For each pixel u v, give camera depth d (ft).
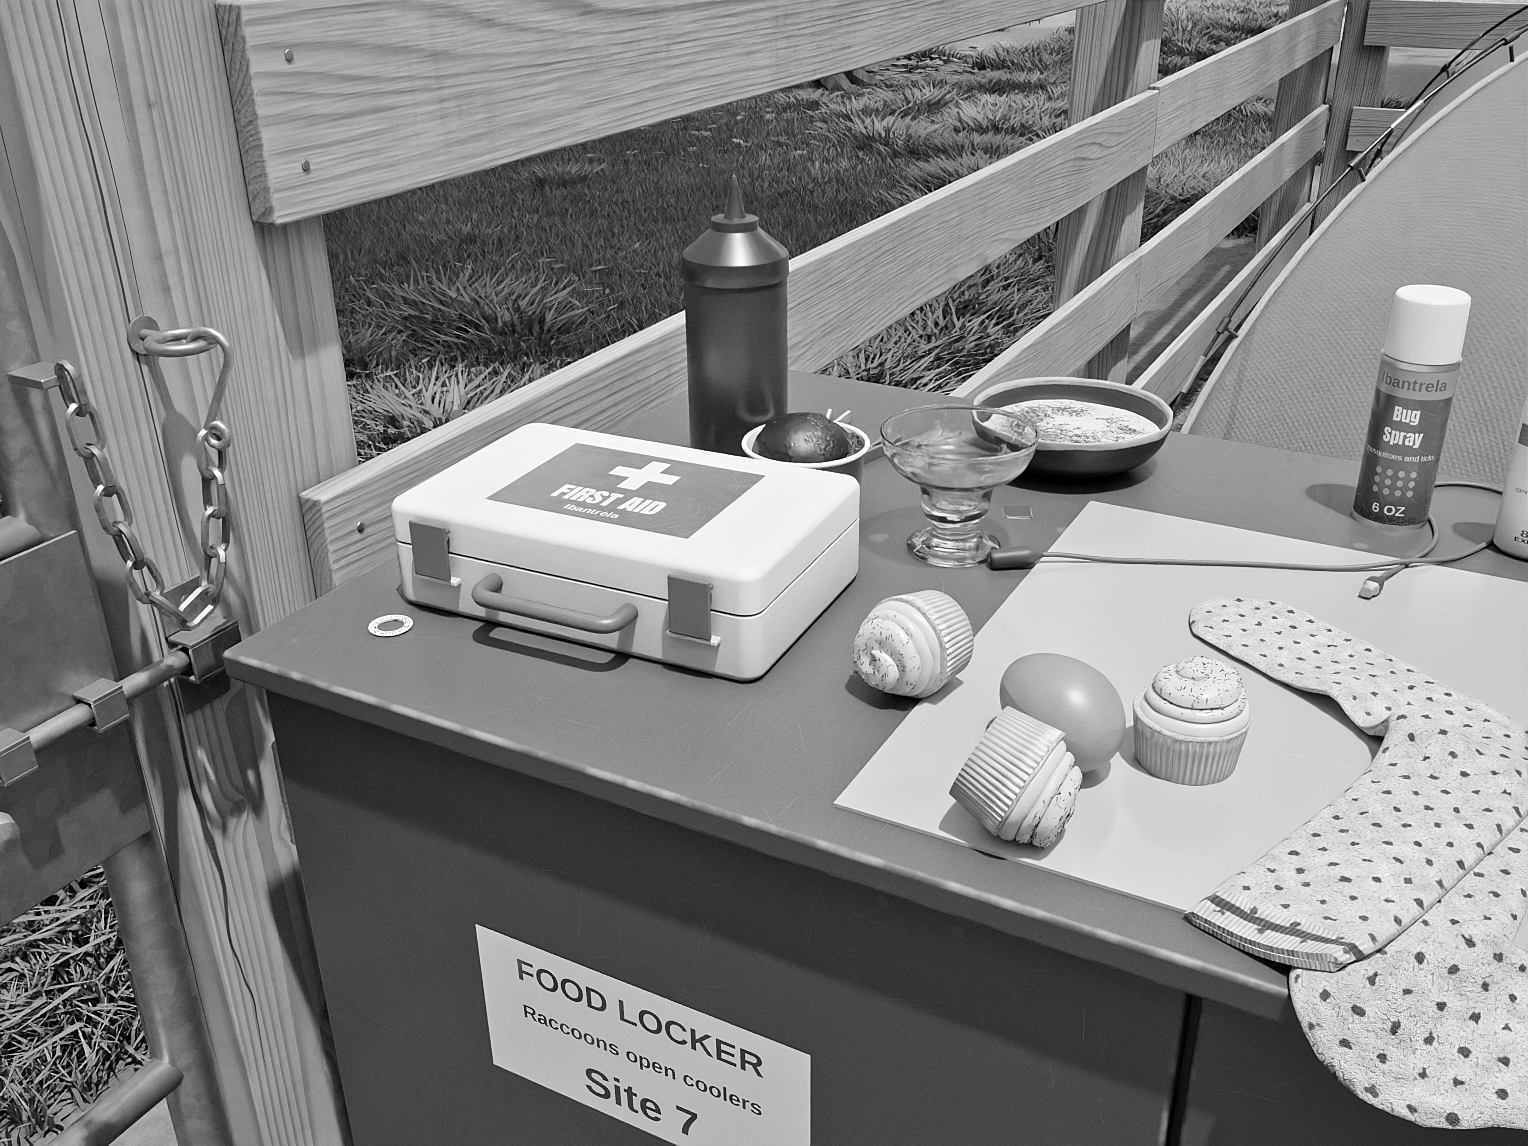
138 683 2.956
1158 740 2.476
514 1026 3.065
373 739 2.904
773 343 3.511
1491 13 14.614
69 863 2.950
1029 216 7.527
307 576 3.513
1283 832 2.369
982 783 2.272
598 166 21.085
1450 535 3.420
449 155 3.533
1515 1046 1.914
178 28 2.879
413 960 3.153
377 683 2.844
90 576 2.874
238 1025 3.509
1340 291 7.796
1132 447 3.599
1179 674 2.506
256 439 3.280
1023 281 15.565
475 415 3.896
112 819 3.025
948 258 6.628
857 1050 2.583
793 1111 2.733
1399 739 2.492
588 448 3.306
